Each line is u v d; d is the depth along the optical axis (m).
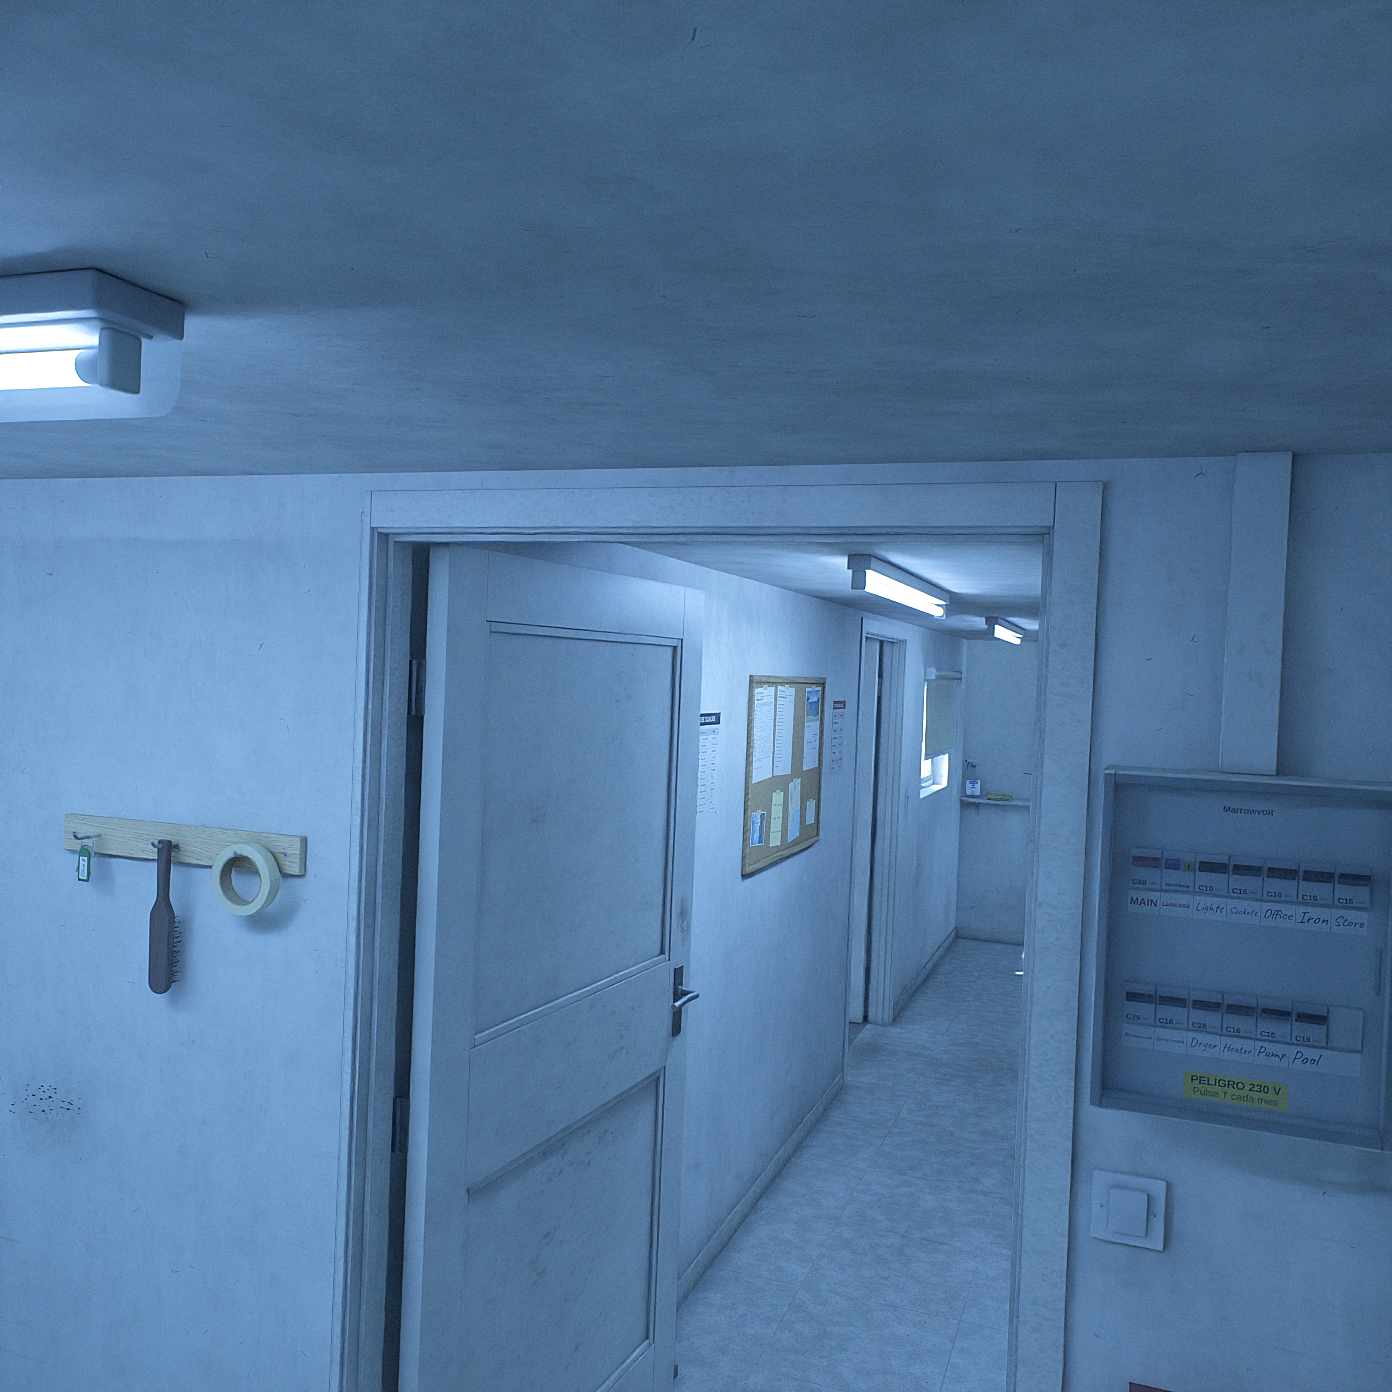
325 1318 1.929
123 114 0.657
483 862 2.131
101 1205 2.081
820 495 1.641
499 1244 2.234
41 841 2.122
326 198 0.764
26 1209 2.137
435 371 1.207
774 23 0.537
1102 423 1.322
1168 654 1.504
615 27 0.546
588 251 0.840
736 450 1.569
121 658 2.060
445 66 0.588
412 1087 2.014
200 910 2.008
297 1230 1.946
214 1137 2.000
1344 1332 1.444
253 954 1.972
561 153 0.682
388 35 0.561
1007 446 1.471
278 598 1.952
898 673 6.207
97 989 2.082
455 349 1.119
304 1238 1.941
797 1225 3.939
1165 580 1.504
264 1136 1.967
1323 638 1.446
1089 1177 1.539
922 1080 5.407
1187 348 1.020
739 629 3.662
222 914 1.993
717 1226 3.722
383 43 0.569
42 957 2.123
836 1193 4.193
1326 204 0.712
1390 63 0.553
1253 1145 1.475
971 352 1.058
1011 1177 4.392
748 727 3.774
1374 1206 1.433
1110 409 1.254
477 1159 2.134
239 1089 1.983
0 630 2.151
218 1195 1.998
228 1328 1.992
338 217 0.796
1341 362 1.046
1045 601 1.582
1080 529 1.528
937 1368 3.161
